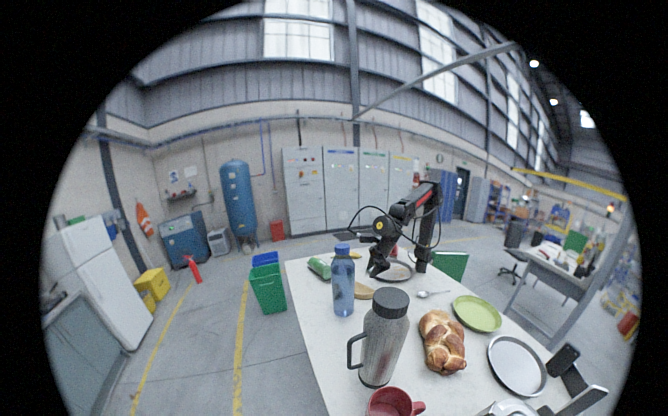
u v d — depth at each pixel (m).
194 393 0.904
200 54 1.079
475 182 5.004
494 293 1.831
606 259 0.376
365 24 1.502
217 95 1.863
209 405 0.855
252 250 3.317
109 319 0.817
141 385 0.817
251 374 1.116
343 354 0.461
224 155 2.570
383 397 0.315
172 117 1.695
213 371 1.094
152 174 1.984
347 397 0.354
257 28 1.115
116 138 0.820
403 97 3.048
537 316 1.370
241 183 2.589
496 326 0.473
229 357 1.226
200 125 2.002
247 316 1.664
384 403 0.333
